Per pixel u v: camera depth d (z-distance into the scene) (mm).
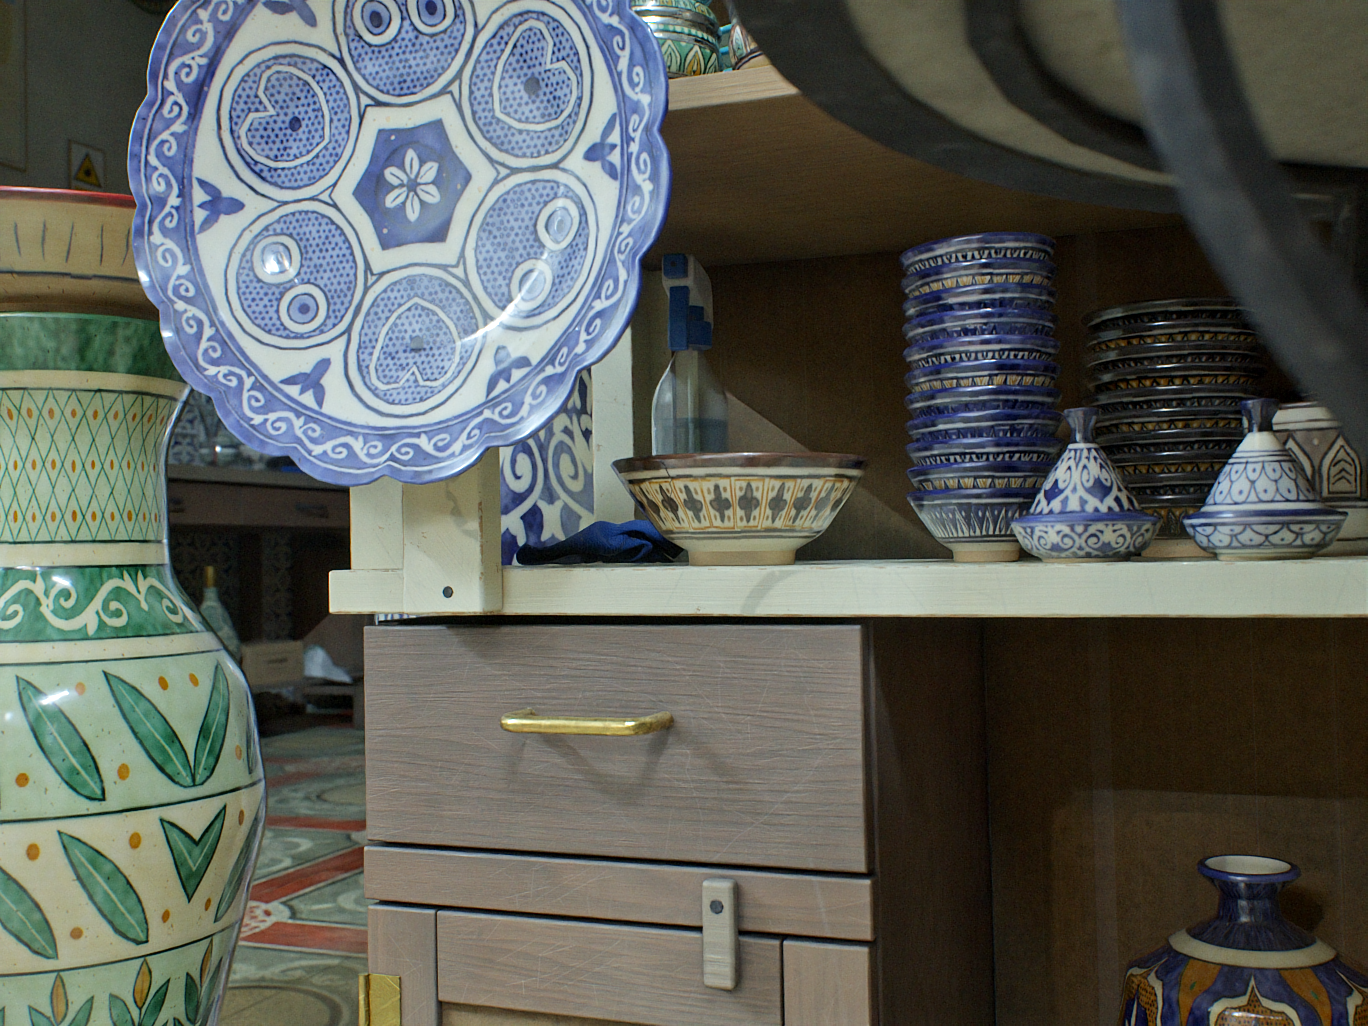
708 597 693
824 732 671
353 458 690
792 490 713
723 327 1094
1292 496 608
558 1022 727
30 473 828
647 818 704
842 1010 665
